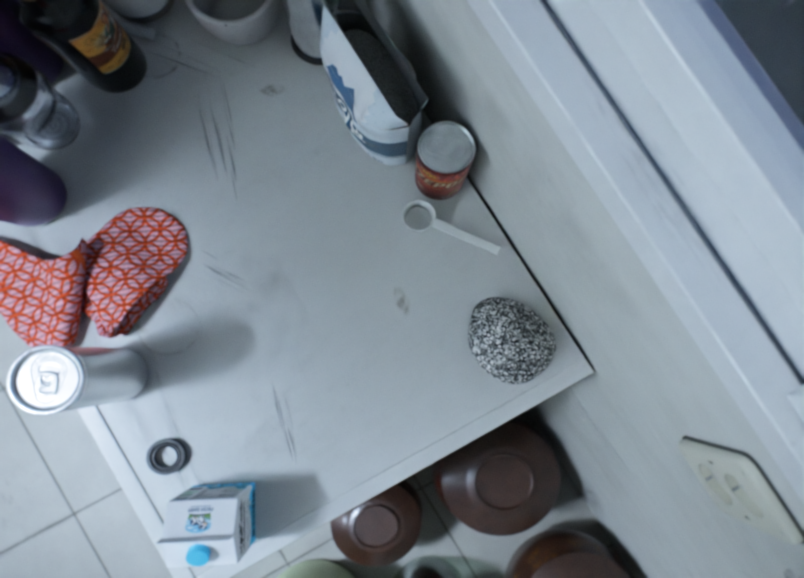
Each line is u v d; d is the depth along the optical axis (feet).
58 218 2.454
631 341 1.962
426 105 2.569
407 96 2.211
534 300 2.515
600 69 1.482
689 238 1.441
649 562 3.840
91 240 2.409
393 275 2.497
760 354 1.415
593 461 3.637
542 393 2.470
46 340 2.354
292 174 2.527
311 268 2.483
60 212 2.444
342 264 2.492
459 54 1.908
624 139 1.463
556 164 1.714
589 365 2.556
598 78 1.468
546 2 1.486
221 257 2.470
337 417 2.416
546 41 1.484
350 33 2.228
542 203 1.986
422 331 2.475
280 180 2.521
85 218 2.460
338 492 2.381
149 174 2.496
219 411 2.395
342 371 2.439
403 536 4.153
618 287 1.809
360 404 2.427
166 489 2.349
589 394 2.828
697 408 1.785
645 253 1.496
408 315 2.480
